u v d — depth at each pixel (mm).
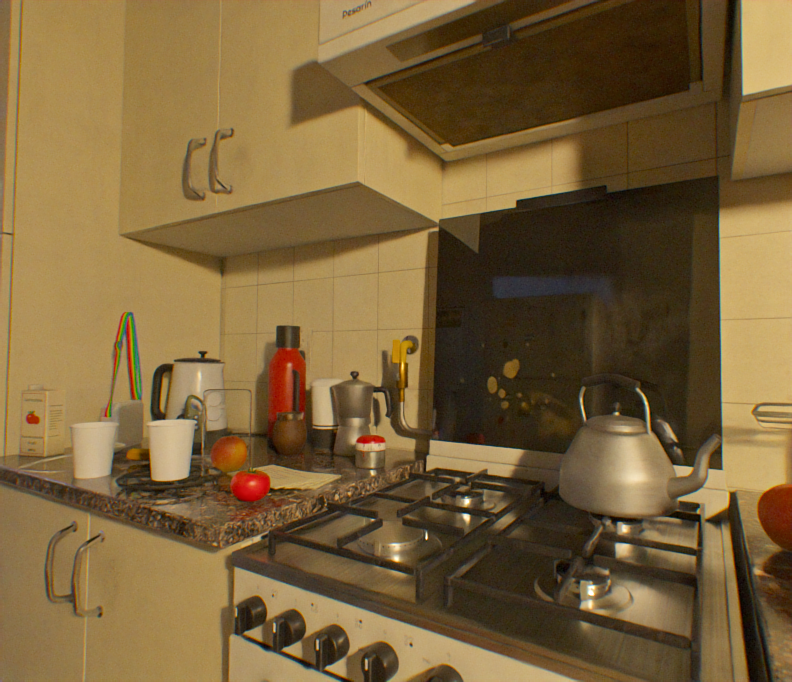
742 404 875
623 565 535
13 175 1127
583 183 1030
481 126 1010
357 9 758
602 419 753
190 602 728
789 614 435
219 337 1596
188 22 1194
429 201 1140
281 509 738
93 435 902
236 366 1563
